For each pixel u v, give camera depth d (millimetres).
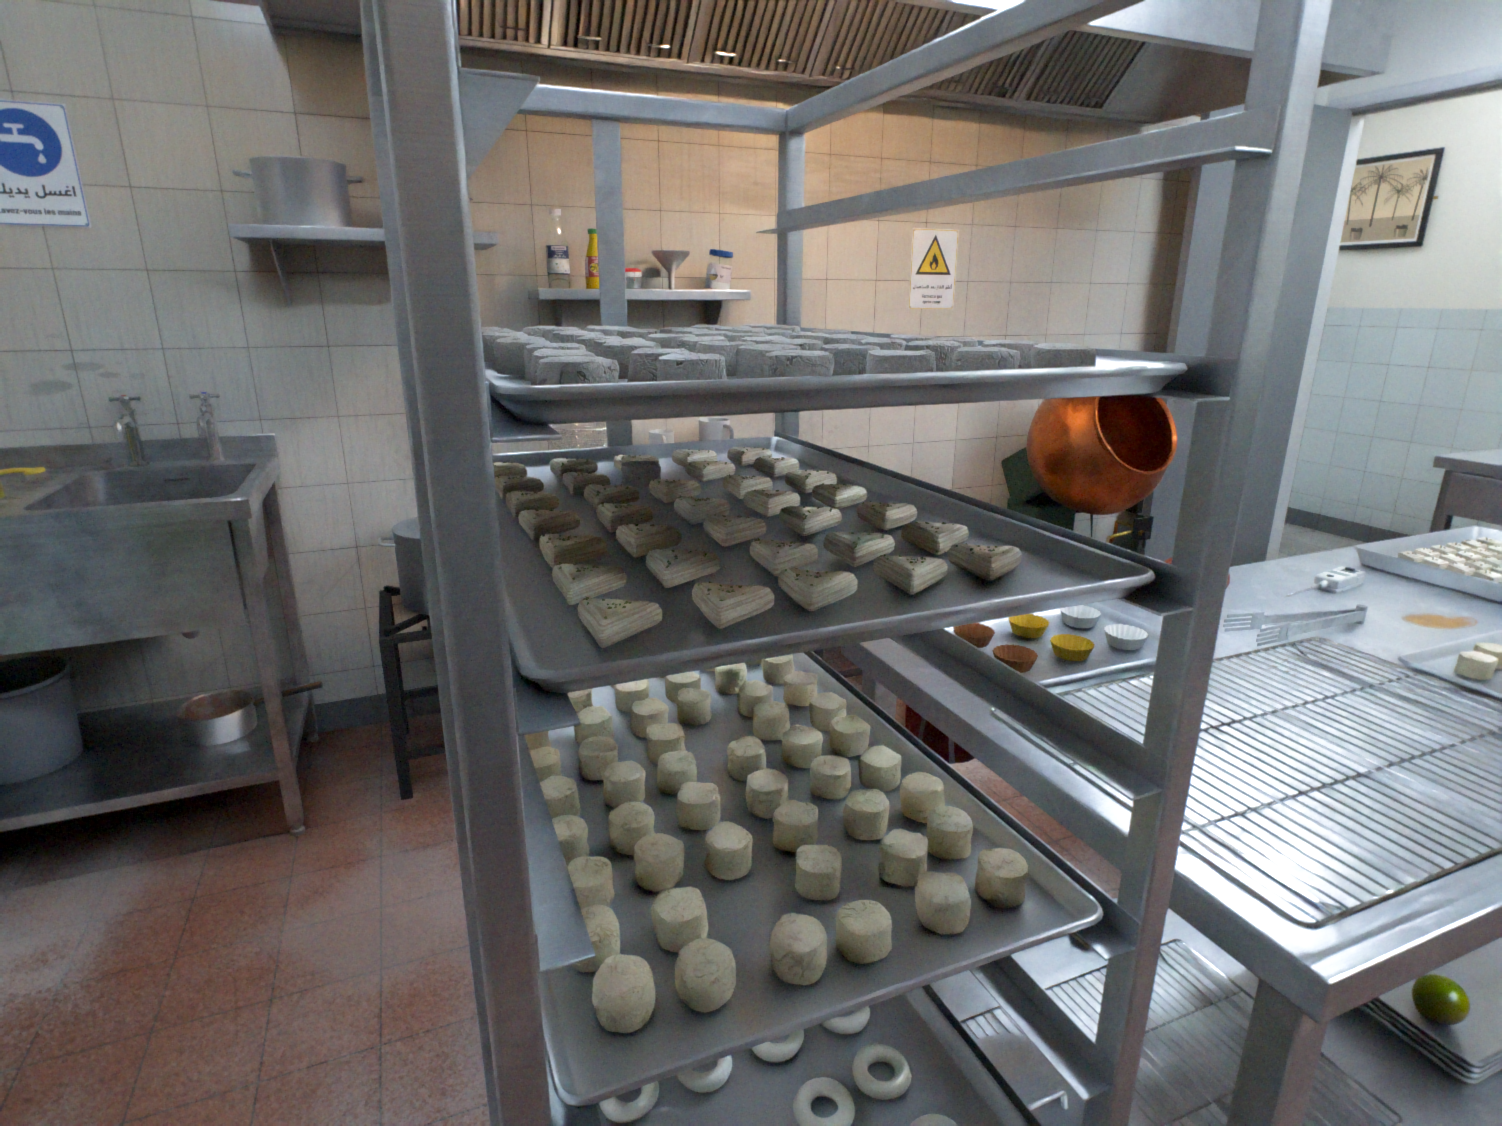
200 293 2241
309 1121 1414
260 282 2286
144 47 2061
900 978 569
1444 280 4337
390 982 1702
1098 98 2979
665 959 585
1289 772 896
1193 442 509
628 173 2577
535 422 364
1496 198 4098
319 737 2648
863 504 708
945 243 3064
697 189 2671
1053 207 3208
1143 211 3378
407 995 1670
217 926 1851
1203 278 3364
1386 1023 1376
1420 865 749
